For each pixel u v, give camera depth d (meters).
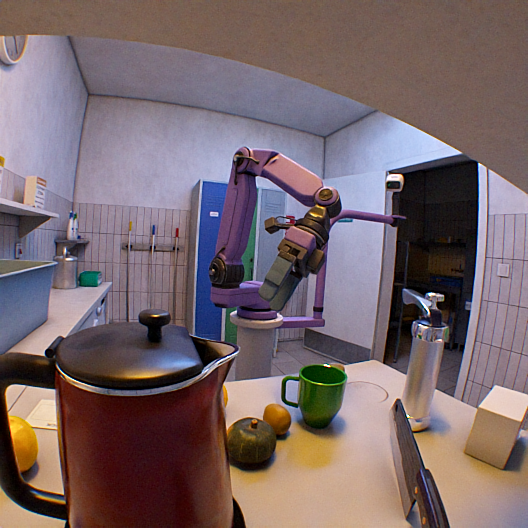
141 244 2.855
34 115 1.387
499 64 0.109
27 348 0.587
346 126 3.186
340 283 2.976
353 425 0.433
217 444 0.180
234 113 3.101
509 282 1.491
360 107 2.676
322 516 0.247
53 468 0.260
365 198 2.735
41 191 1.405
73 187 2.532
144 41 0.131
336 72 0.156
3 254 1.228
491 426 0.299
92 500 0.130
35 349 0.592
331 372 0.473
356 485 0.294
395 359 3.015
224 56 0.148
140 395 0.139
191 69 2.199
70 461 0.136
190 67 2.167
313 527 0.232
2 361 0.149
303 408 0.423
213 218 2.644
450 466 0.304
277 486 0.296
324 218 0.498
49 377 0.159
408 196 4.316
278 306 0.522
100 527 0.128
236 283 0.734
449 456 0.325
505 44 0.093
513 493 0.221
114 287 2.792
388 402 0.506
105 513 0.128
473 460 0.305
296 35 0.126
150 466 0.138
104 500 0.129
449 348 3.302
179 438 0.150
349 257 2.890
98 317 1.482
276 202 2.875
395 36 0.114
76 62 1.904
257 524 0.236
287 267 0.453
